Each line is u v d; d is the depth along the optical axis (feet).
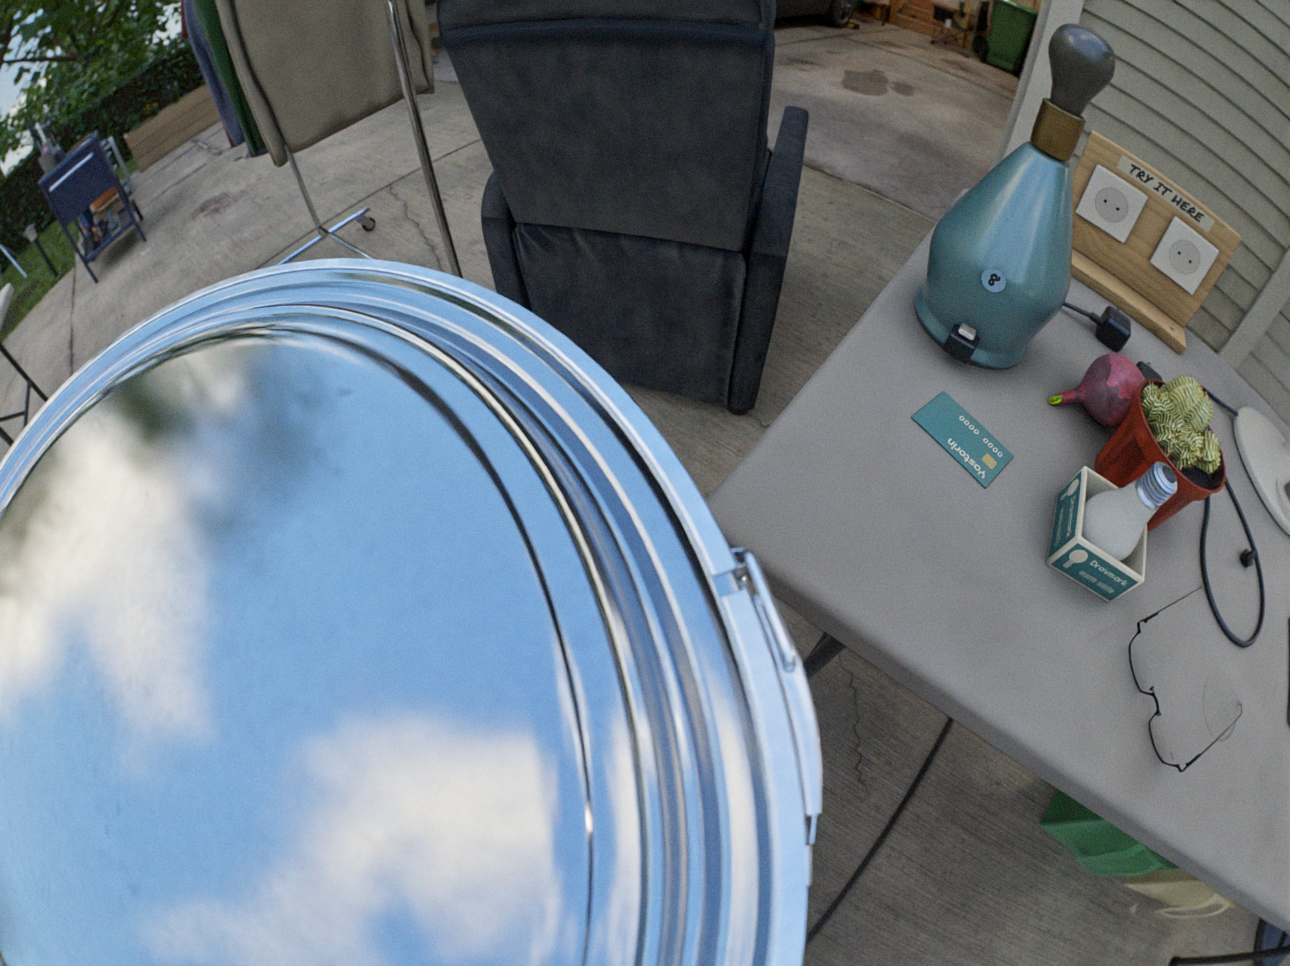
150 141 11.017
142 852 0.326
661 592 0.577
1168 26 2.284
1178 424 0.913
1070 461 1.274
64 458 0.648
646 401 4.549
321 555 0.560
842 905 2.428
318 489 0.611
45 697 0.400
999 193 1.119
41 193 10.463
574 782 0.438
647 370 4.213
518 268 3.724
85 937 0.212
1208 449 0.915
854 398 1.387
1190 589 1.021
